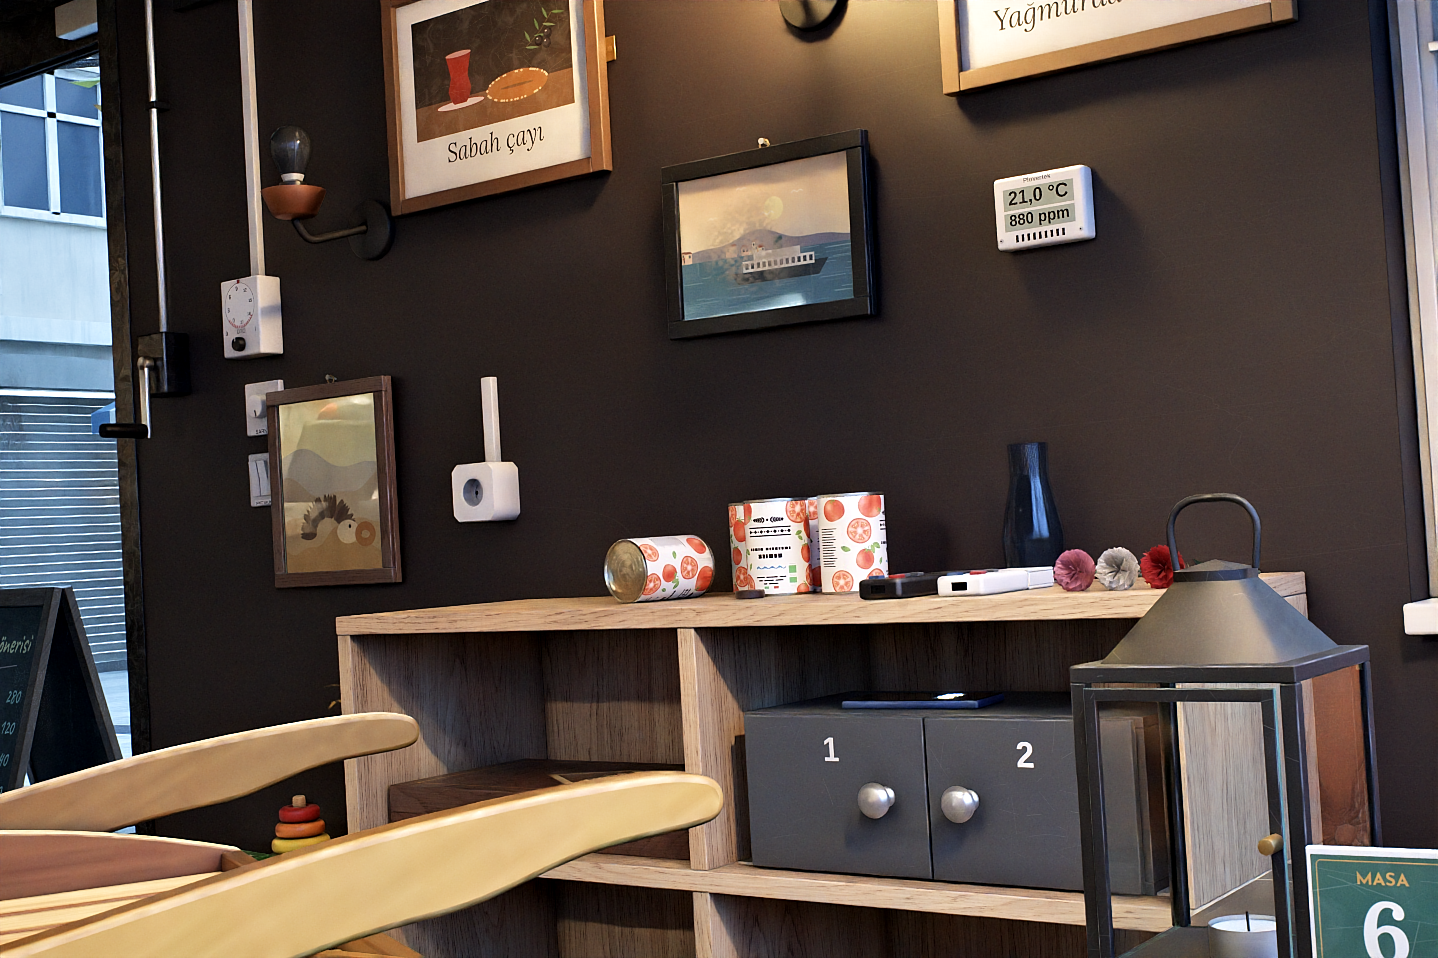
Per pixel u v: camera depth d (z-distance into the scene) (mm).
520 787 2086
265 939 802
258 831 2798
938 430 2069
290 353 2743
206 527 2868
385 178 2614
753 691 1924
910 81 2087
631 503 2343
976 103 2036
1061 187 1947
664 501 2310
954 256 2054
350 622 2153
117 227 3003
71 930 767
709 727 1857
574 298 2398
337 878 819
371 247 2609
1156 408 1910
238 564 2821
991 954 2025
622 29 2345
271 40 2764
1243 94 1850
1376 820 873
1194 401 1885
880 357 2114
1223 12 1851
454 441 2535
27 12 3388
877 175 2115
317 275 2705
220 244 2841
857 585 1927
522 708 2392
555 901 2428
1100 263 1947
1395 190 1807
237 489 2821
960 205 2049
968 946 2042
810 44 2170
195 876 1237
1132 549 1928
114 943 772
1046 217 1958
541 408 2436
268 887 804
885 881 1730
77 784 1240
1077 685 856
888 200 2106
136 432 2825
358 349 2652
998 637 2016
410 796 2156
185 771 1274
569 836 872
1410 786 1756
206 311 2864
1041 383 1990
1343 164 1790
